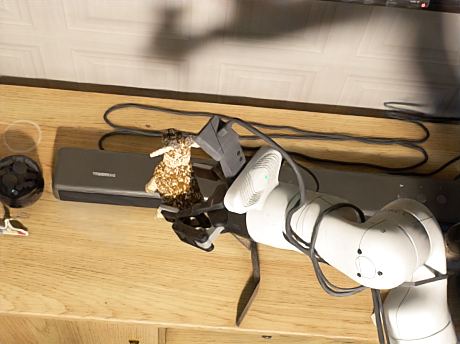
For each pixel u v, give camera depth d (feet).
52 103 4.848
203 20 4.411
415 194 4.521
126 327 4.385
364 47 4.555
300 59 4.698
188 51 4.688
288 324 4.317
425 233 2.503
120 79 5.005
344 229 2.523
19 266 4.345
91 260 4.396
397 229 2.454
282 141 4.856
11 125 4.753
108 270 4.377
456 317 4.415
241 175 2.770
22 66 4.933
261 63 4.758
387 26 4.368
